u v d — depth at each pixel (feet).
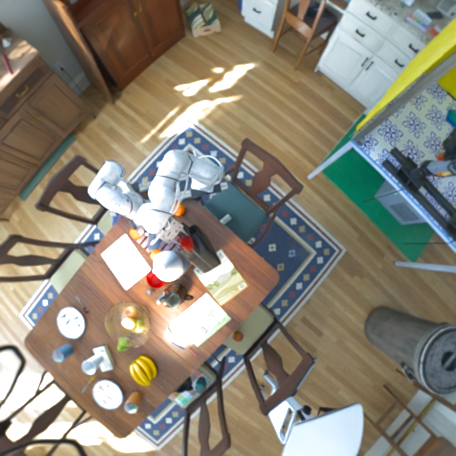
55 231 6.609
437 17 3.995
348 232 6.583
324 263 6.484
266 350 4.390
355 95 6.901
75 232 6.605
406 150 3.944
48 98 5.002
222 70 7.101
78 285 3.992
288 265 6.485
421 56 3.237
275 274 4.010
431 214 3.774
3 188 5.604
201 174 2.453
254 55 7.164
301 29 5.859
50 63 5.539
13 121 4.646
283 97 6.997
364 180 5.962
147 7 5.276
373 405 6.058
